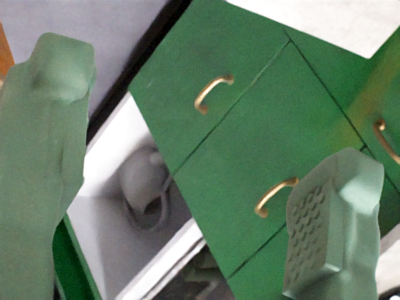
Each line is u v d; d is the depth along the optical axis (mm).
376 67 1235
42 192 151
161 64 1657
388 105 1210
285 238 1343
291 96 1370
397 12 608
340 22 583
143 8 1689
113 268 1870
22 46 1605
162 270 1685
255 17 1460
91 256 1849
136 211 2111
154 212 1964
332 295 176
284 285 192
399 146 1185
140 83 1705
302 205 205
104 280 1815
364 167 194
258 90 1433
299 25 562
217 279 1772
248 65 1460
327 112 1304
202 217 1508
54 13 1572
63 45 166
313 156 1317
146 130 1899
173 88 1618
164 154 1615
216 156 1498
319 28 577
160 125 1636
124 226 2026
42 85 164
